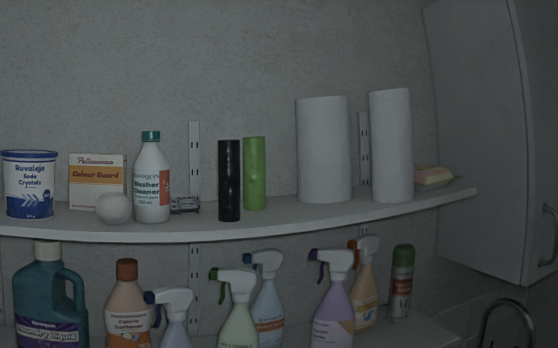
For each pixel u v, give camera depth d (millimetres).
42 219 606
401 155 572
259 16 894
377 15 883
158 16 903
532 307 593
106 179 712
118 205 585
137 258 773
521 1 539
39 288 637
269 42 878
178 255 771
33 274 657
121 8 911
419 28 869
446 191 550
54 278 657
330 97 690
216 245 773
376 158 610
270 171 808
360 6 890
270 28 886
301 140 719
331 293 564
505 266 471
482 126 628
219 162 623
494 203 552
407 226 749
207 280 753
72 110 859
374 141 623
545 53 509
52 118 856
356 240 657
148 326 623
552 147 463
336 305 546
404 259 632
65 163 831
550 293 545
